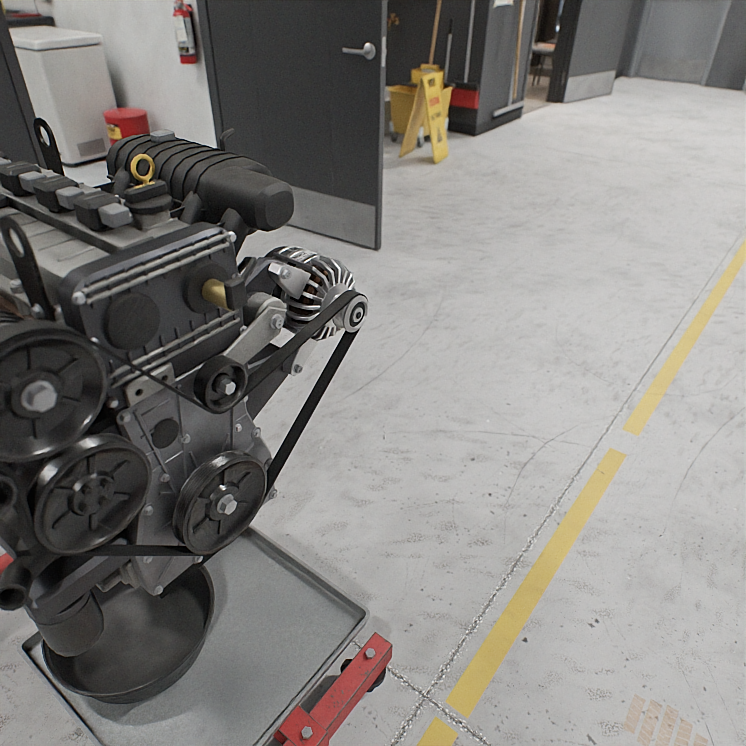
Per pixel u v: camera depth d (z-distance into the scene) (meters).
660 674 1.410
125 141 0.988
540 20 8.148
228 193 0.836
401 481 1.905
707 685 1.391
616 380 2.364
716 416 2.189
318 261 0.937
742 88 7.137
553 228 3.632
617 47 6.585
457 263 3.217
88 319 0.611
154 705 1.180
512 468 1.959
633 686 1.386
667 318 2.765
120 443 0.660
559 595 1.578
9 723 1.306
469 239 3.482
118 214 0.661
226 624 1.321
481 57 4.987
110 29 4.361
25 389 0.553
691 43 7.377
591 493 1.873
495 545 1.706
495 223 3.687
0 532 0.707
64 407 0.600
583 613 1.536
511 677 1.400
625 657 1.443
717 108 6.396
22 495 0.588
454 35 5.042
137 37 4.216
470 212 3.834
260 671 1.237
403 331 2.645
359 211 3.251
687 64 7.500
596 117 6.006
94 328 0.621
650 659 1.439
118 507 0.709
